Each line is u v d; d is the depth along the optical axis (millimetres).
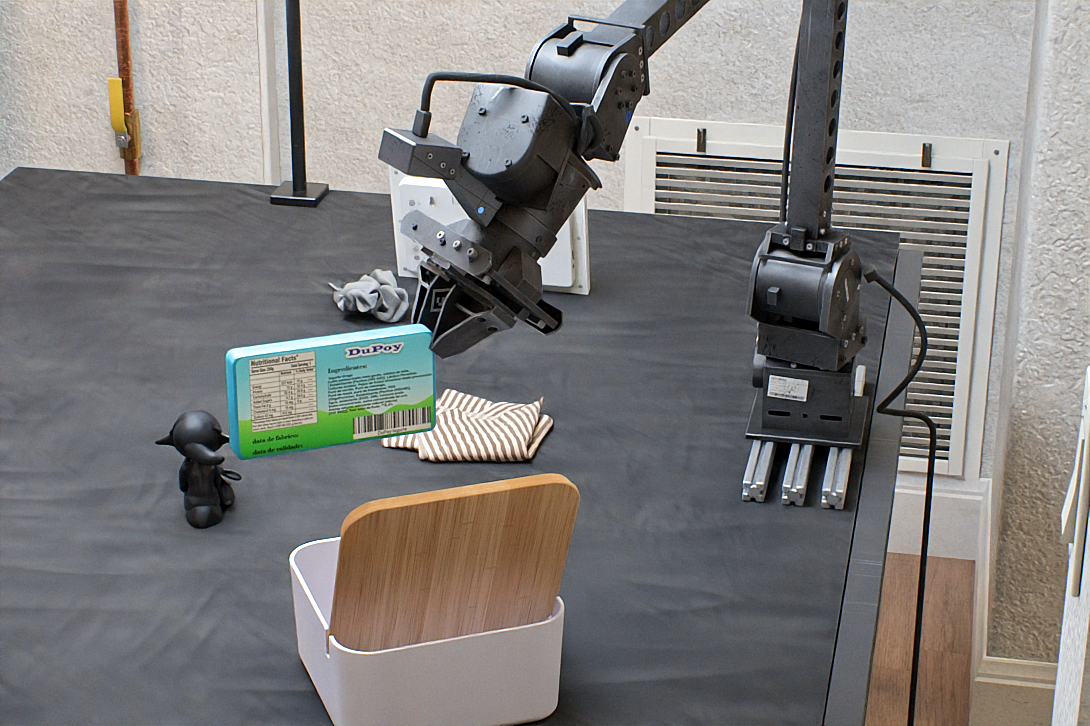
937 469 3634
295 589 1833
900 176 3467
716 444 2250
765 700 1823
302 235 2772
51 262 2683
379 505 1645
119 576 1998
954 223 3473
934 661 3400
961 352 3550
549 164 1606
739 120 3492
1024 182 3165
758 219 3559
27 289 2605
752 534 2079
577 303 2581
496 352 2453
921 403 3635
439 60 3545
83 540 2058
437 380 2385
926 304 3531
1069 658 1376
